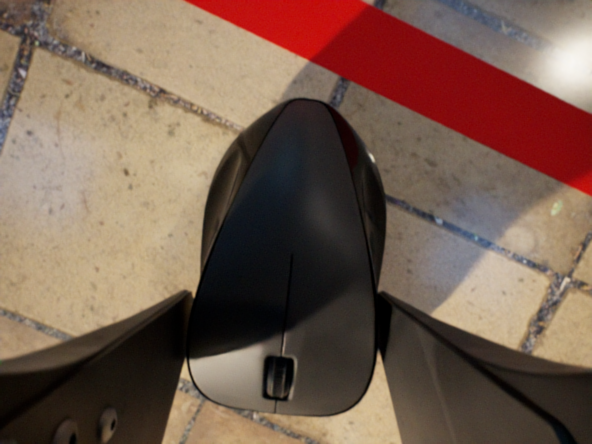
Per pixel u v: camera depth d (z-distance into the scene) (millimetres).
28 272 149
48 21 138
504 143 142
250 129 128
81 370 68
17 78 140
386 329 127
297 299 110
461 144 142
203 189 145
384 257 148
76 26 138
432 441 92
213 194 133
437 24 137
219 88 140
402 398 113
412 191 145
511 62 139
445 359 84
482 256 148
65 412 64
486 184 144
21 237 147
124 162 144
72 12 137
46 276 149
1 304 150
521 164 143
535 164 143
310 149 112
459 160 143
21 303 150
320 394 130
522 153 143
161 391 110
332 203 109
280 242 107
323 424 156
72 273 149
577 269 148
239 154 125
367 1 137
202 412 156
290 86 140
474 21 137
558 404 53
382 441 157
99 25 138
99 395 75
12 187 145
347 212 111
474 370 72
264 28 138
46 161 144
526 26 137
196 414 156
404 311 112
